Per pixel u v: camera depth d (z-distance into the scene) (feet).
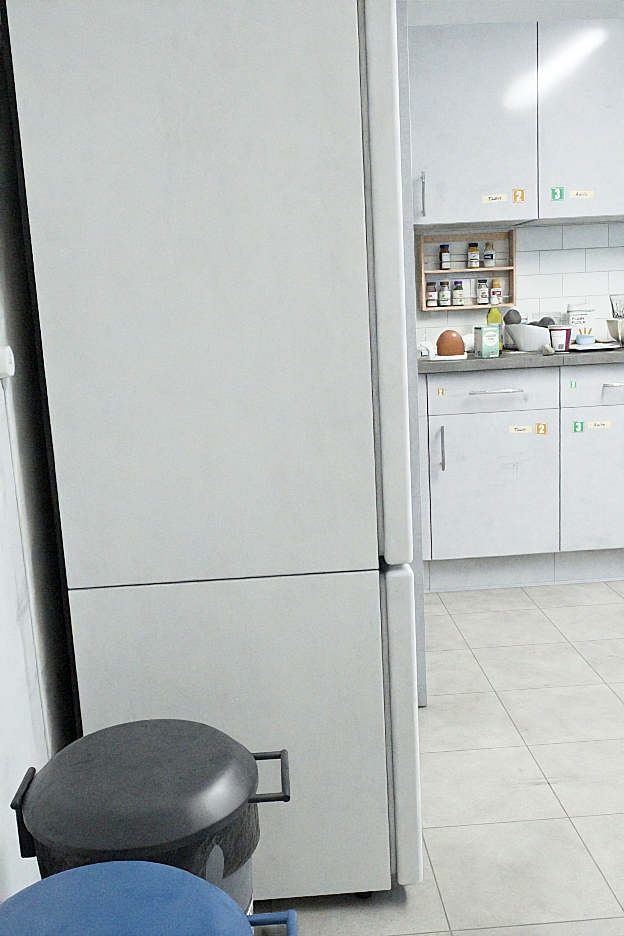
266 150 4.918
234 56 4.822
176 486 5.230
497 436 11.251
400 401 5.208
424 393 11.104
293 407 5.182
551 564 11.819
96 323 5.039
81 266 4.978
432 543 11.460
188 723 4.303
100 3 4.741
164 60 4.808
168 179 4.919
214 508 5.266
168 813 3.606
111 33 4.770
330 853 5.711
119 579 5.314
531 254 12.771
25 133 4.838
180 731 4.217
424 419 11.163
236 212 4.969
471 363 10.935
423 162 11.447
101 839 3.536
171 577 5.328
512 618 10.728
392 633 5.468
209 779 3.793
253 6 4.782
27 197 4.900
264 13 4.791
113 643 5.383
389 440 5.246
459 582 11.798
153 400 5.133
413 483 8.122
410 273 7.782
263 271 5.034
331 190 4.974
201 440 5.189
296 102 4.881
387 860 5.741
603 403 11.244
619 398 11.240
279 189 4.959
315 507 5.296
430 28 11.161
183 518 5.267
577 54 11.307
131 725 4.310
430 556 11.490
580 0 12.215
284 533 5.315
